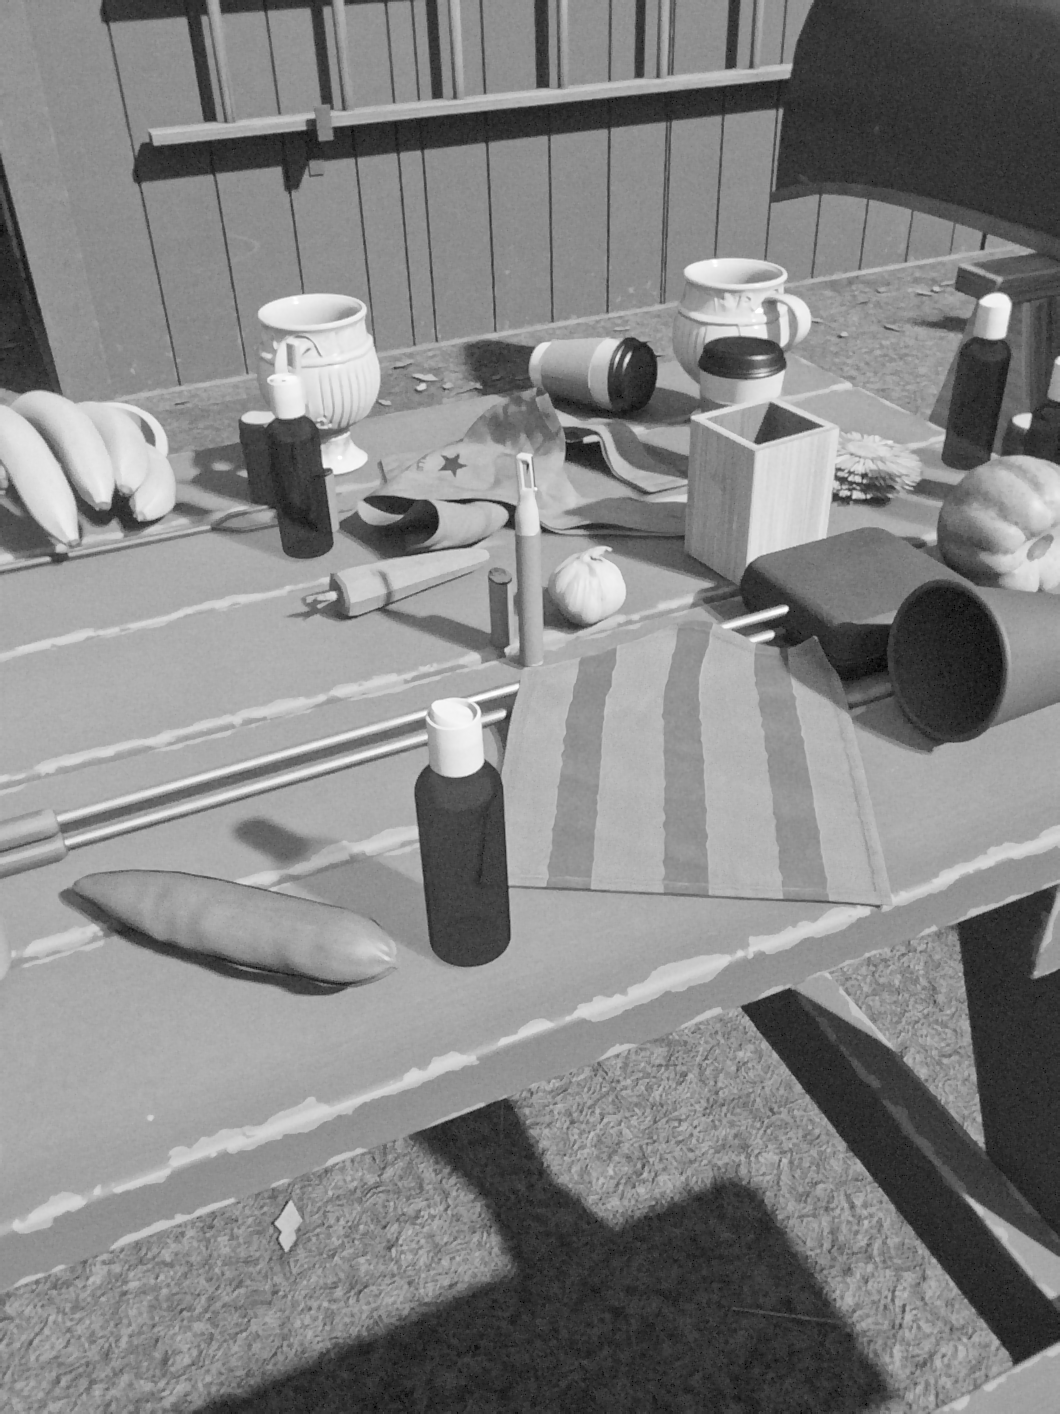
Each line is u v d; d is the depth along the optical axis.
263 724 0.713
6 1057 0.515
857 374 3.265
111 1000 0.540
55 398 0.906
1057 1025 0.744
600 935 0.563
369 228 3.336
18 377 3.461
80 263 3.072
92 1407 1.112
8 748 0.700
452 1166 1.307
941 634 0.700
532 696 0.686
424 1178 1.296
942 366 3.295
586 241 3.616
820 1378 1.113
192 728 0.712
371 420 1.105
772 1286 1.186
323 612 0.818
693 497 0.836
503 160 3.389
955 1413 0.672
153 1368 1.140
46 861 0.609
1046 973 0.700
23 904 0.594
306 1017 0.528
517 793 0.645
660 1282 1.193
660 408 1.107
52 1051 0.517
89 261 3.093
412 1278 1.204
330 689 0.740
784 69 3.489
